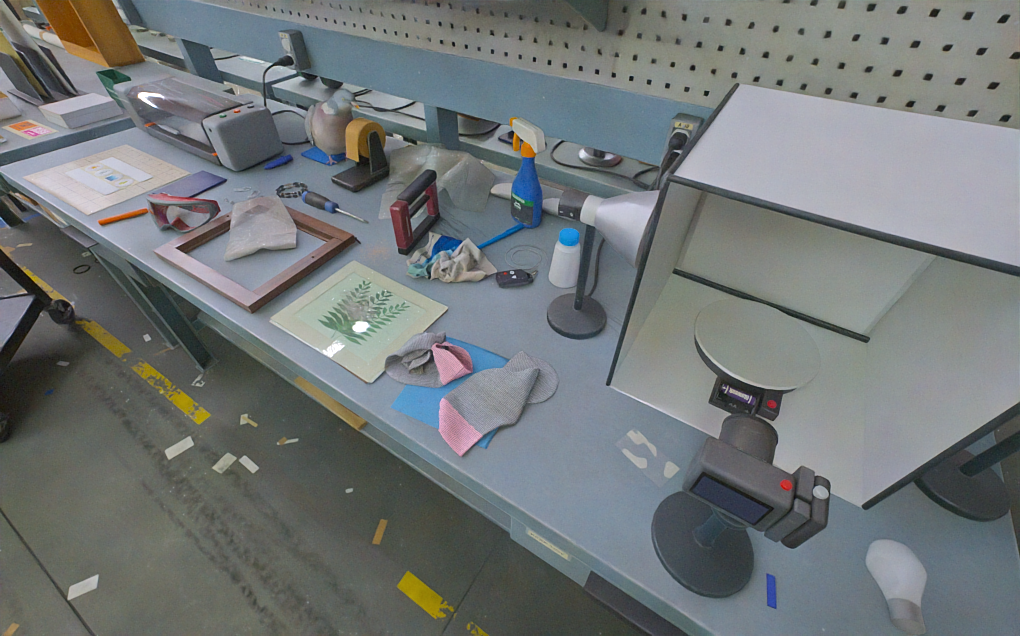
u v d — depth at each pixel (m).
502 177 1.179
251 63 1.887
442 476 1.251
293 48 1.294
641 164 1.248
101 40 1.740
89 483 1.469
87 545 1.334
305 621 1.202
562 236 0.800
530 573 1.295
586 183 1.197
